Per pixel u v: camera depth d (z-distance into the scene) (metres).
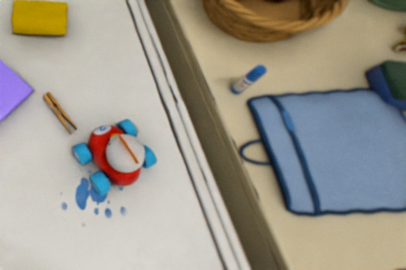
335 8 0.490
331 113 0.487
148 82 0.527
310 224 0.443
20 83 0.509
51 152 0.484
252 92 0.520
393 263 0.426
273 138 0.476
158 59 0.548
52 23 0.519
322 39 0.557
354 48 0.549
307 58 0.543
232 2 0.498
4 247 0.434
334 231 0.440
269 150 0.471
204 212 0.454
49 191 0.462
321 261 0.426
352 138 0.473
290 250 0.431
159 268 0.422
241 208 0.496
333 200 0.443
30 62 0.545
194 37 0.562
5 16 0.583
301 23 0.483
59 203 0.455
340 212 0.444
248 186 0.471
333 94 0.509
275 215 0.448
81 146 0.458
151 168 0.473
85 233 0.439
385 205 0.446
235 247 0.433
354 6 0.582
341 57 0.543
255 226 0.472
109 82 0.528
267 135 0.480
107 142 0.443
